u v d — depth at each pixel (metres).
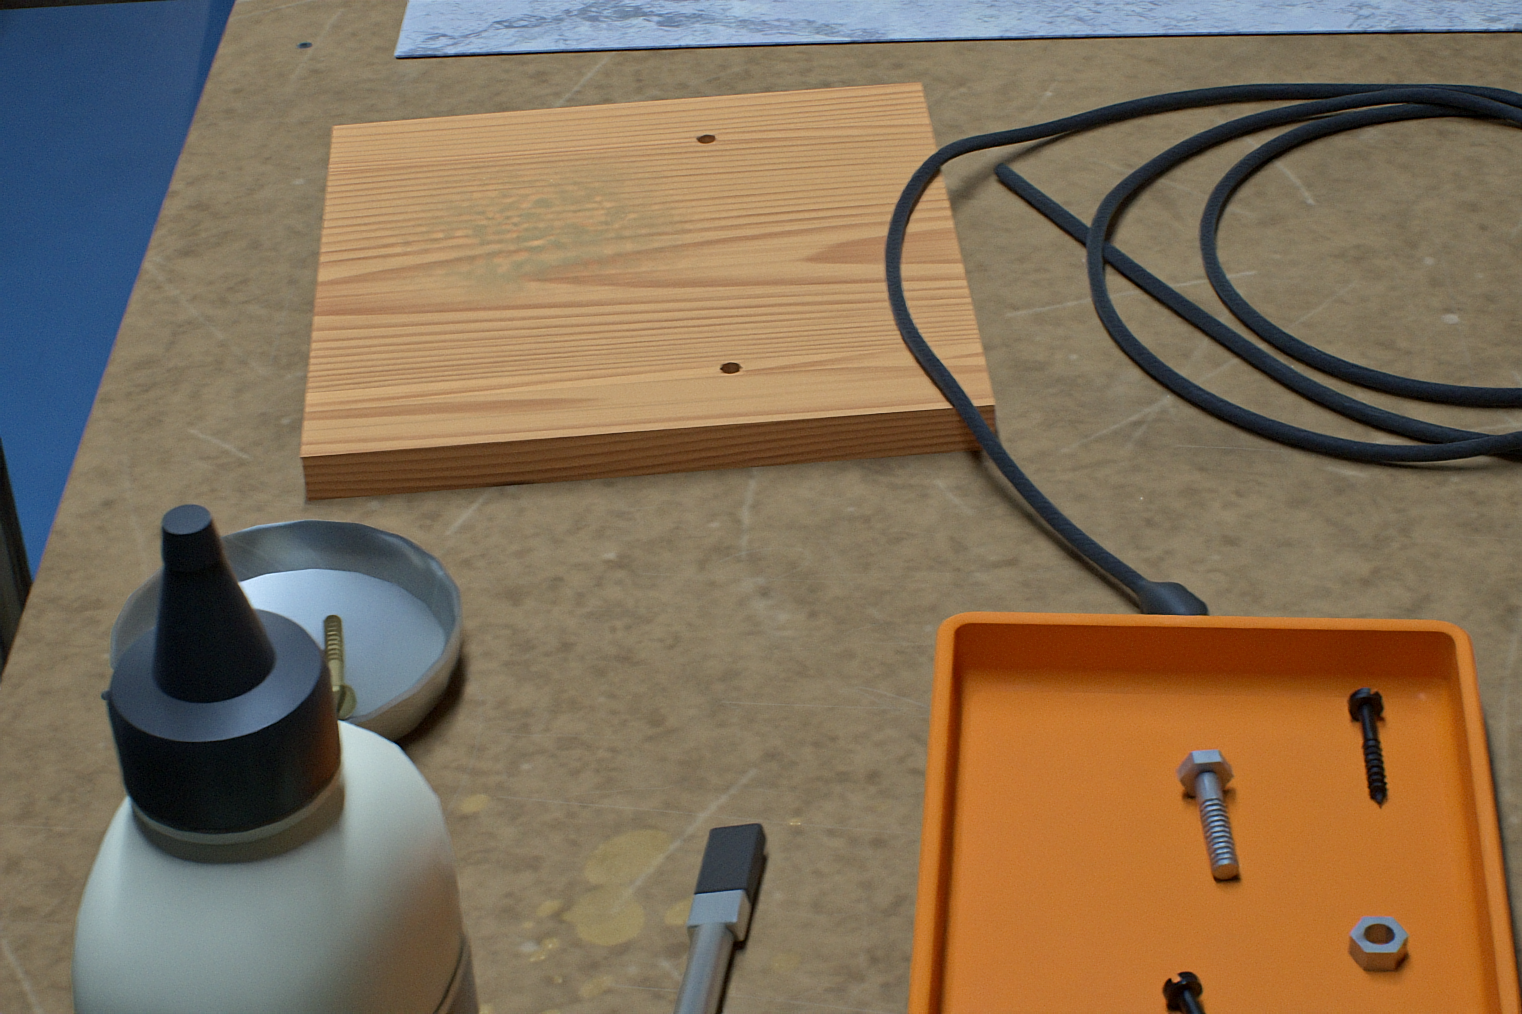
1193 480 0.799
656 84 0.984
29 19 2.545
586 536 0.791
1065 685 0.727
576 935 0.674
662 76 0.988
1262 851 0.679
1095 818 0.691
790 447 0.809
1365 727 0.704
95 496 0.815
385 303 0.859
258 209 0.932
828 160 0.911
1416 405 0.822
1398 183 0.915
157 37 2.504
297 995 0.458
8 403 2.076
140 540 0.798
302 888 0.459
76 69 2.466
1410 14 0.999
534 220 0.891
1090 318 0.863
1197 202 0.911
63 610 0.775
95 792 0.718
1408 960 0.649
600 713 0.734
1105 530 0.783
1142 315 0.863
